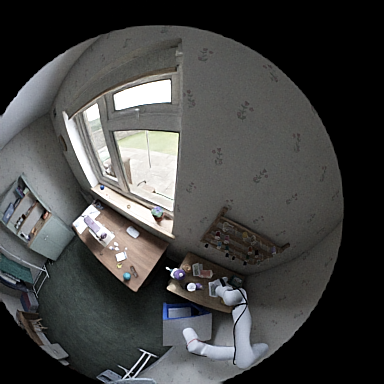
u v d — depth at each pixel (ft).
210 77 0.346
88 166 3.729
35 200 3.190
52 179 4.075
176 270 2.428
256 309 0.968
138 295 4.095
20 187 1.998
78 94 0.958
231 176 1.008
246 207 1.123
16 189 1.638
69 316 2.368
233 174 0.976
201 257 3.089
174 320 1.704
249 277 2.122
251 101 0.329
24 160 1.808
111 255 3.198
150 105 1.237
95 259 5.197
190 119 0.809
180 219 2.216
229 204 1.275
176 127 1.307
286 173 0.506
